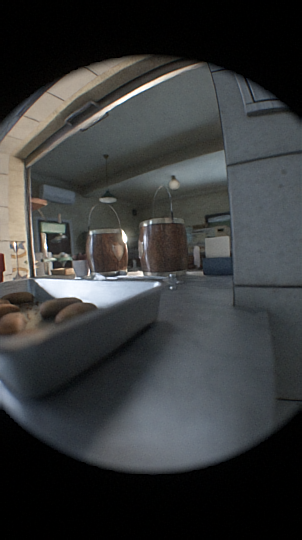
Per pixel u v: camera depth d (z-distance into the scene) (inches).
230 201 8.60
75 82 16.56
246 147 7.94
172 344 5.63
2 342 2.71
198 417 2.87
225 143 8.41
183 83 67.40
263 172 7.71
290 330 7.65
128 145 115.26
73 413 3.05
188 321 7.43
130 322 5.78
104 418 2.95
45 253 45.54
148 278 14.51
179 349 5.30
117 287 9.34
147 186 193.92
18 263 30.57
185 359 4.75
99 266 26.21
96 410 3.14
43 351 3.24
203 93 73.26
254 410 2.82
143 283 8.54
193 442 2.38
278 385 7.98
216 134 106.59
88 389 3.74
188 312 8.54
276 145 7.27
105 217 211.20
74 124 23.26
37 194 142.16
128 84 18.17
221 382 3.71
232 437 2.35
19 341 2.78
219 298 10.59
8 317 6.11
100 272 26.45
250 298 8.50
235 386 3.53
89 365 4.38
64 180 159.43
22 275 31.13
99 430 2.69
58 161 125.14
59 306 8.59
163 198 241.22
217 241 20.39
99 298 9.96
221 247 20.22
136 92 18.19
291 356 7.65
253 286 8.39
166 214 245.61
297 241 7.29
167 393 3.54
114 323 5.07
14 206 29.88
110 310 4.37
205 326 6.80
